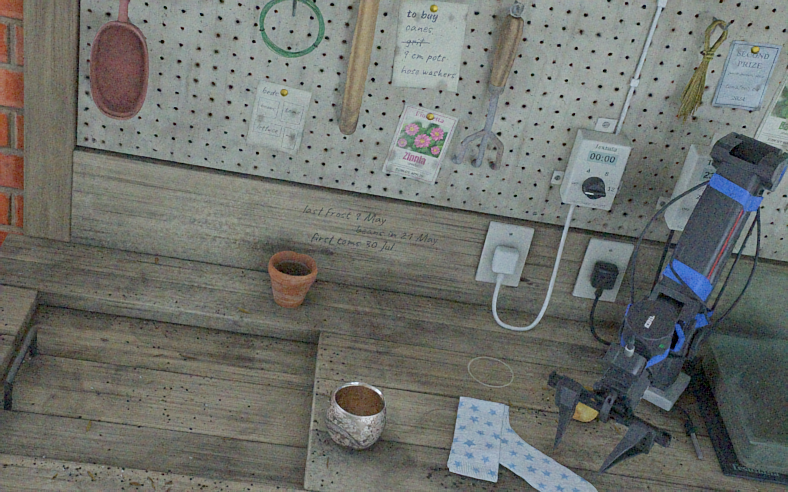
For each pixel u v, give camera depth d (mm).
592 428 1595
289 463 1463
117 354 1581
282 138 1652
